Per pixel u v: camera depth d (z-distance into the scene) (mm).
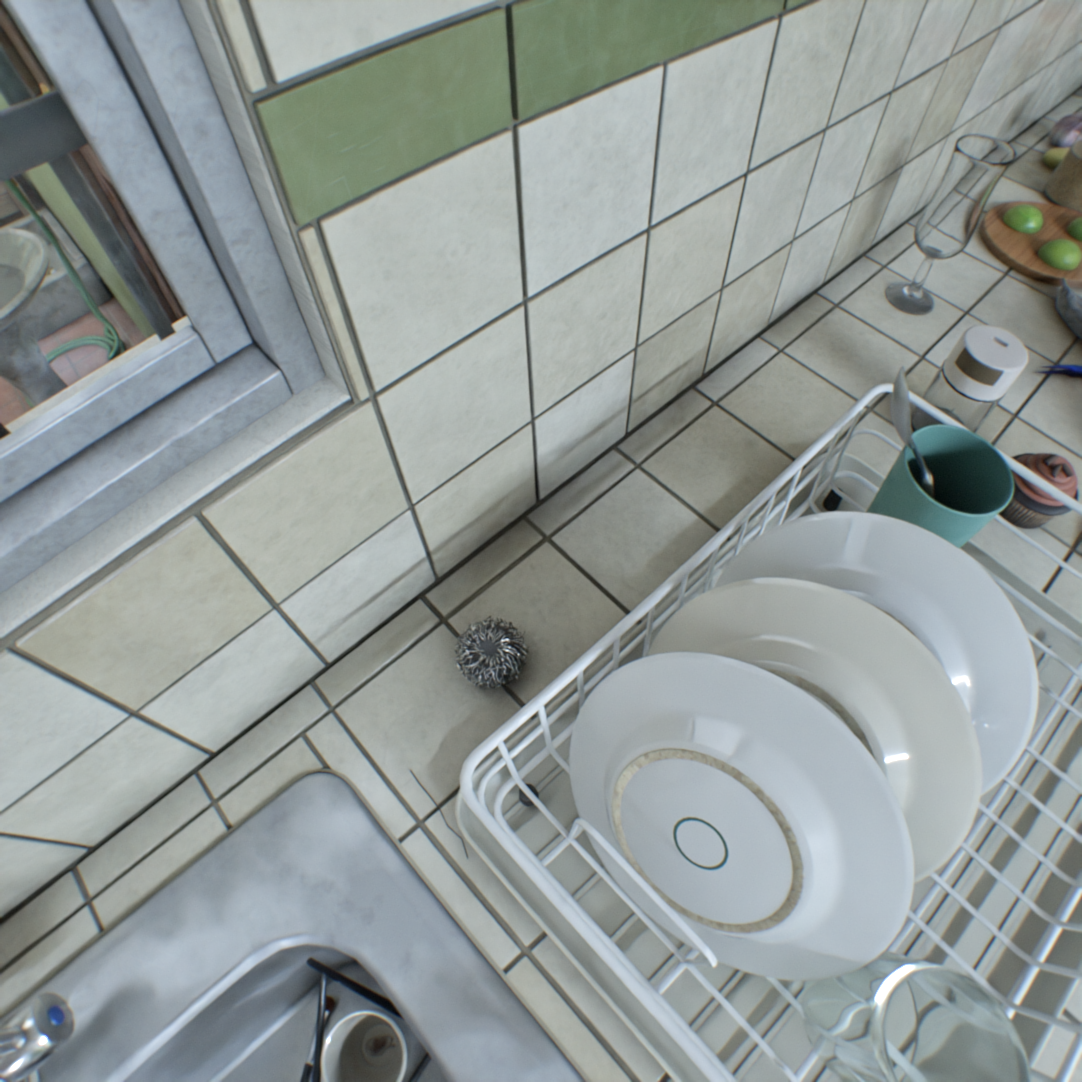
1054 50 764
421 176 282
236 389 334
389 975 389
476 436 447
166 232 277
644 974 382
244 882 421
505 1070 359
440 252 320
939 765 295
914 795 304
